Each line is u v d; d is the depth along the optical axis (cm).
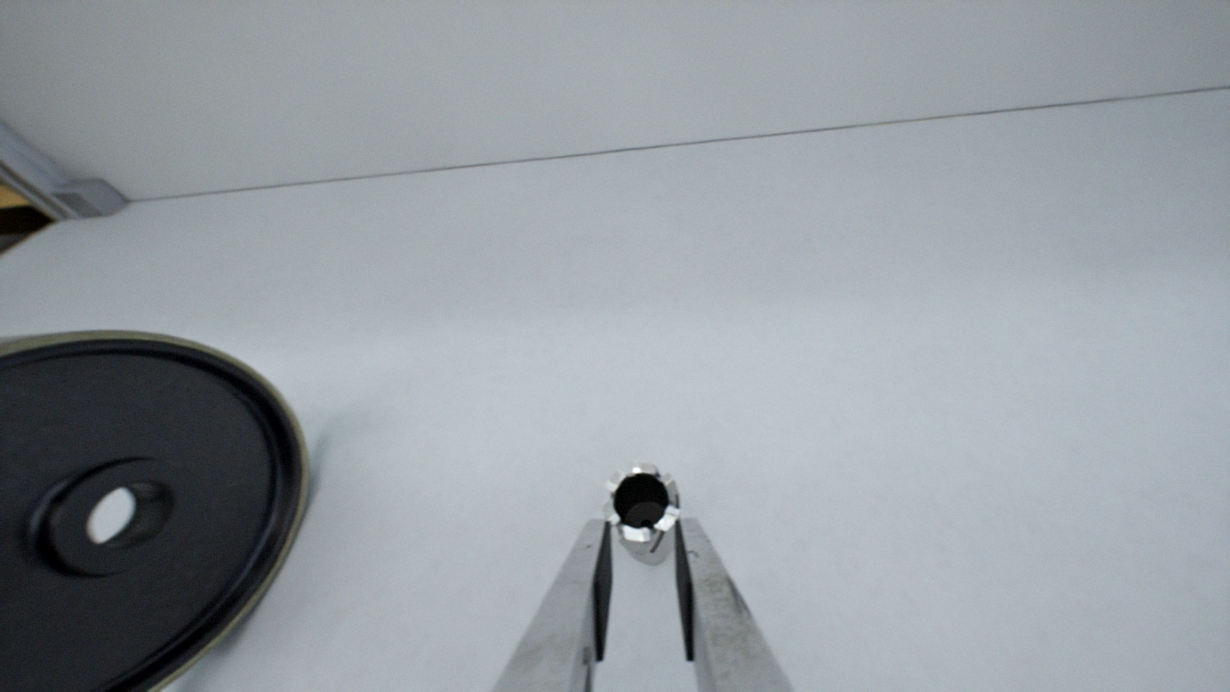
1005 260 30.6
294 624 19.6
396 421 26.8
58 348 14.0
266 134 47.9
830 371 25.8
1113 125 41.5
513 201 44.1
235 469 20.3
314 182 57.5
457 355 30.1
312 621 19.6
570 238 38.4
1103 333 25.6
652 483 15.9
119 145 48.9
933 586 18.0
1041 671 15.9
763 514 20.7
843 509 20.4
